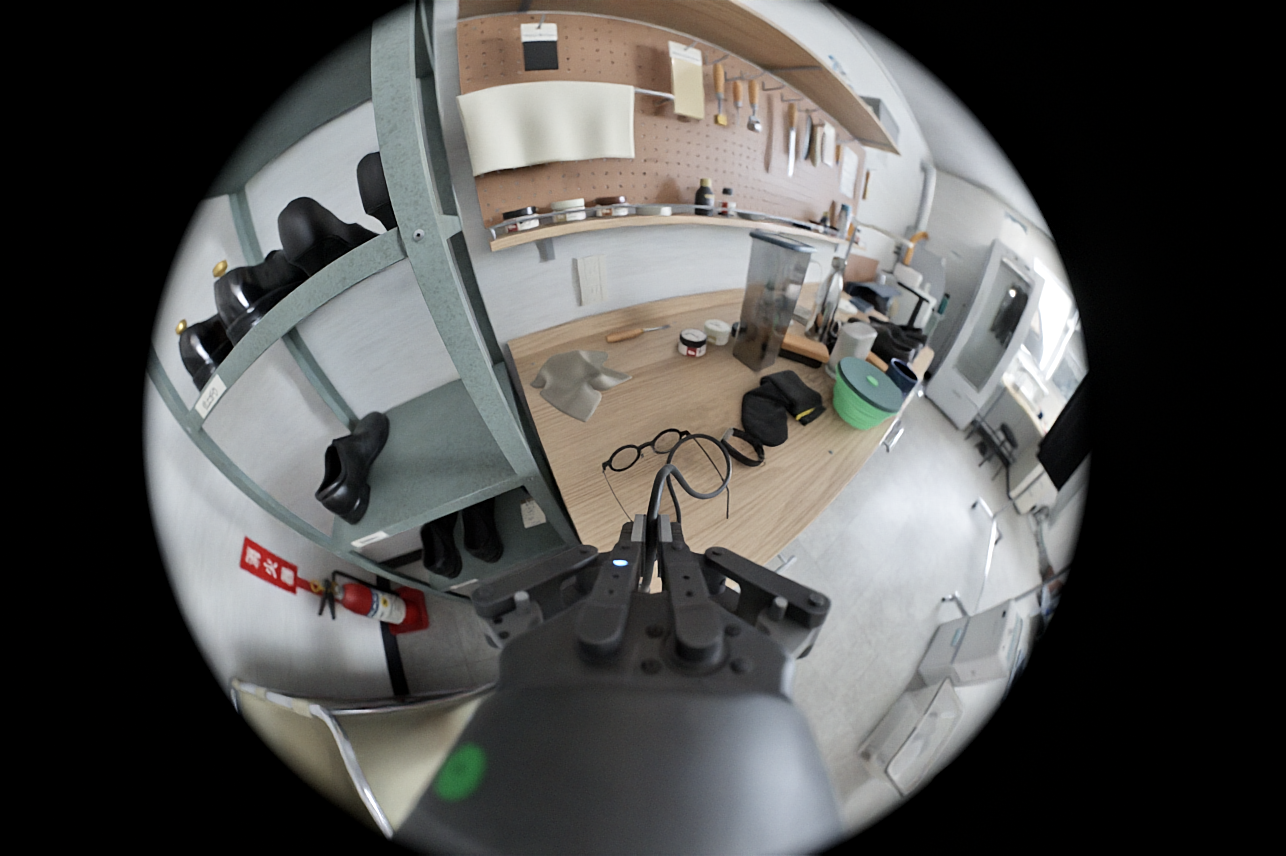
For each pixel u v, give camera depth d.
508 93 0.179
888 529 0.932
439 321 0.195
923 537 0.828
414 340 0.477
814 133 0.358
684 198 0.494
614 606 0.066
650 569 0.152
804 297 0.879
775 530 0.304
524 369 0.575
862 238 0.863
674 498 0.343
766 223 0.521
